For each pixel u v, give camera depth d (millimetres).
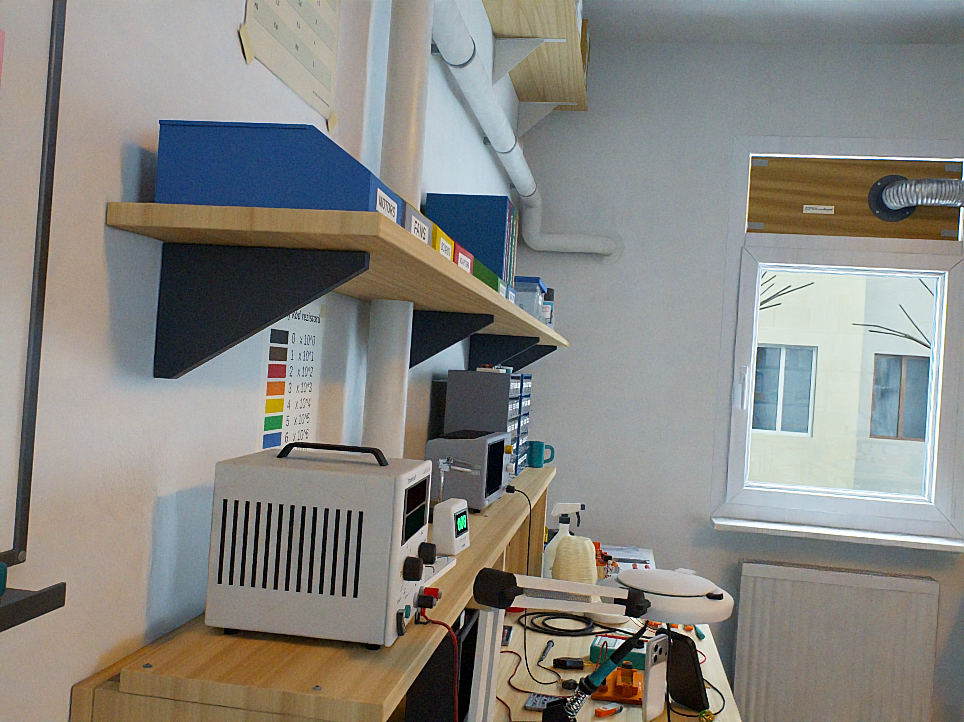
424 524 911
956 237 3143
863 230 3194
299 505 802
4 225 597
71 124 676
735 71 3260
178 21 821
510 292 1626
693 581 1090
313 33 1156
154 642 840
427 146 1830
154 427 826
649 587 1046
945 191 2989
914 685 3007
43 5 622
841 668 3041
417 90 1388
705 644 2036
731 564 3222
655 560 3266
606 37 3292
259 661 752
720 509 3233
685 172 3281
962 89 3132
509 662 1819
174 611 887
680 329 3271
